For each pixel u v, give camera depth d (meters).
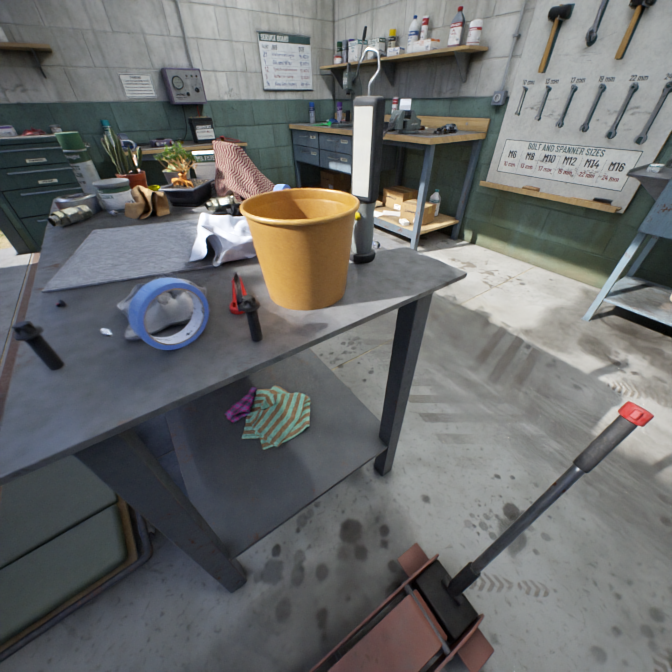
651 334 1.745
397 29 2.688
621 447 1.181
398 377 0.763
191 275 0.582
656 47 1.558
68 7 2.207
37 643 0.764
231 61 2.913
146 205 0.876
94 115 2.572
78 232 0.783
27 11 2.115
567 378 1.479
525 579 0.861
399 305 0.502
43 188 2.311
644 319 1.864
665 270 1.858
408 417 1.306
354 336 1.757
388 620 0.695
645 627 0.778
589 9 1.698
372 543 0.935
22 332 0.336
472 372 1.517
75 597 0.778
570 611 0.805
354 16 3.004
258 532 0.776
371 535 0.952
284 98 3.344
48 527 0.888
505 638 0.766
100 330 0.443
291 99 3.393
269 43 2.999
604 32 1.685
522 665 0.729
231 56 2.893
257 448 0.965
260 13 2.850
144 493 0.440
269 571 0.881
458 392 1.415
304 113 3.548
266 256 0.428
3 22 2.082
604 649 0.748
